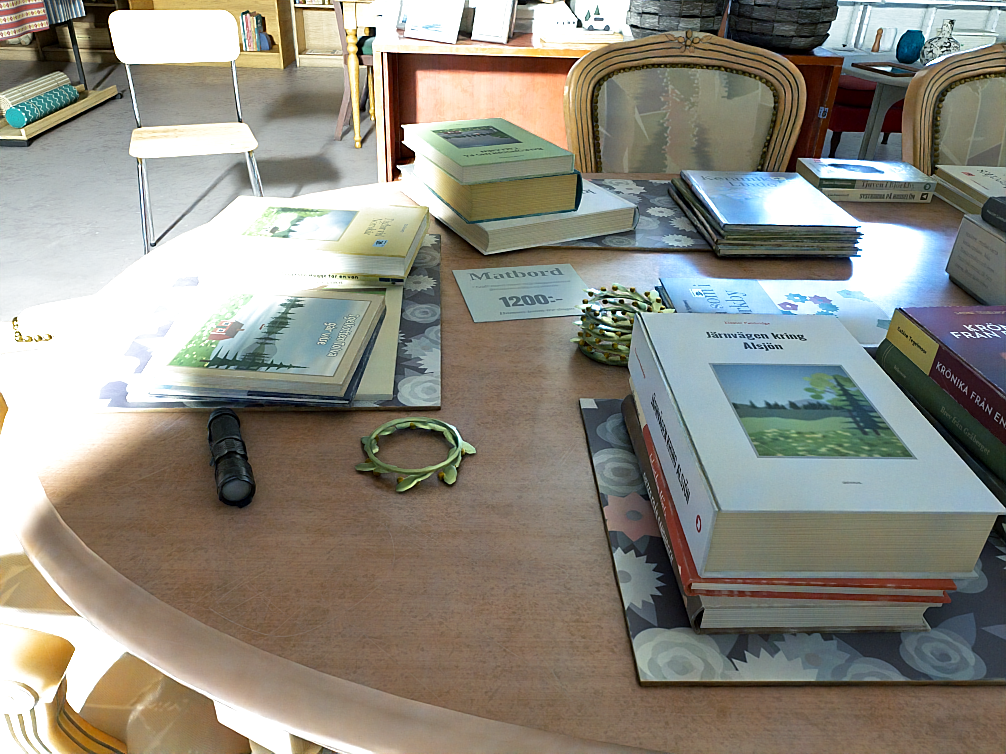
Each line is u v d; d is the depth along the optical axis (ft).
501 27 6.701
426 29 6.753
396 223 3.045
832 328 2.094
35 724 2.034
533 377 2.434
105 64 20.303
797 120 4.762
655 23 6.607
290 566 1.713
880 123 11.938
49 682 1.940
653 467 1.855
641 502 1.908
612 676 1.491
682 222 3.650
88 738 2.176
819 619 1.569
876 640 1.563
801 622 1.572
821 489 1.502
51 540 1.780
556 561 1.750
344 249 2.801
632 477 1.991
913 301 3.012
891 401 1.784
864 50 21.024
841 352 1.979
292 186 12.082
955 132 4.831
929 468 1.570
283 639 1.543
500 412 2.260
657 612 1.609
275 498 1.906
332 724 1.422
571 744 1.377
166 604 1.612
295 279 2.871
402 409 2.249
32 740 2.053
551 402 2.314
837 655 1.529
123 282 2.943
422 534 1.812
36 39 20.093
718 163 4.843
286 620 1.584
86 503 1.870
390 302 2.780
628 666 1.512
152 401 2.226
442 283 3.021
